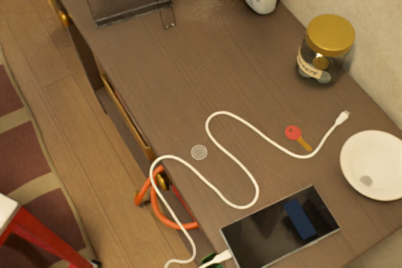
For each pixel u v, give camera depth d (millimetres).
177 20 775
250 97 698
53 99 1641
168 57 736
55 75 1693
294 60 733
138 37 757
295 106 690
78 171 1503
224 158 648
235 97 699
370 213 608
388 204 614
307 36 635
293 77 717
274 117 681
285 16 779
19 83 1676
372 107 689
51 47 1758
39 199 1448
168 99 697
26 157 1520
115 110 1420
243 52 741
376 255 977
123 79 715
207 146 657
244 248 576
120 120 1403
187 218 1250
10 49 1754
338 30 634
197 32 762
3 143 1548
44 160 1515
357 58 704
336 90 705
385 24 613
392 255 912
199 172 637
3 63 1712
